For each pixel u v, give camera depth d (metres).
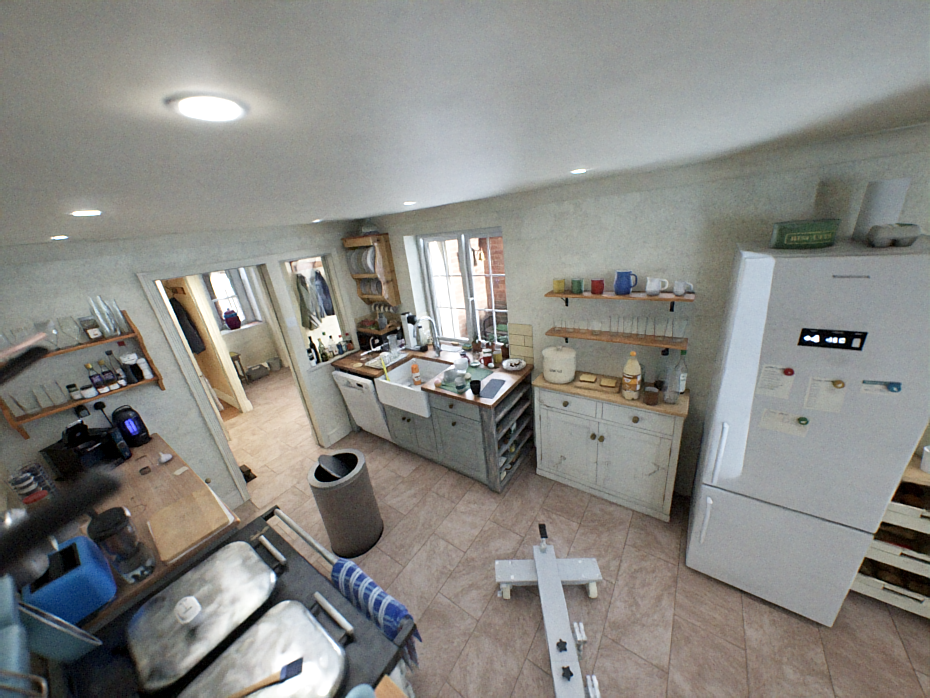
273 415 4.315
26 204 0.788
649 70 0.430
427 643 1.754
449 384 2.637
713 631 1.666
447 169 0.994
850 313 1.181
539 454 2.722
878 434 1.252
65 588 1.089
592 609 1.816
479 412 2.427
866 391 1.228
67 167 0.543
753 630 1.652
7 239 1.452
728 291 1.769
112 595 1.189
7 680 0.575
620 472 2.343
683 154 1.314
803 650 1.562
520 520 2.398
